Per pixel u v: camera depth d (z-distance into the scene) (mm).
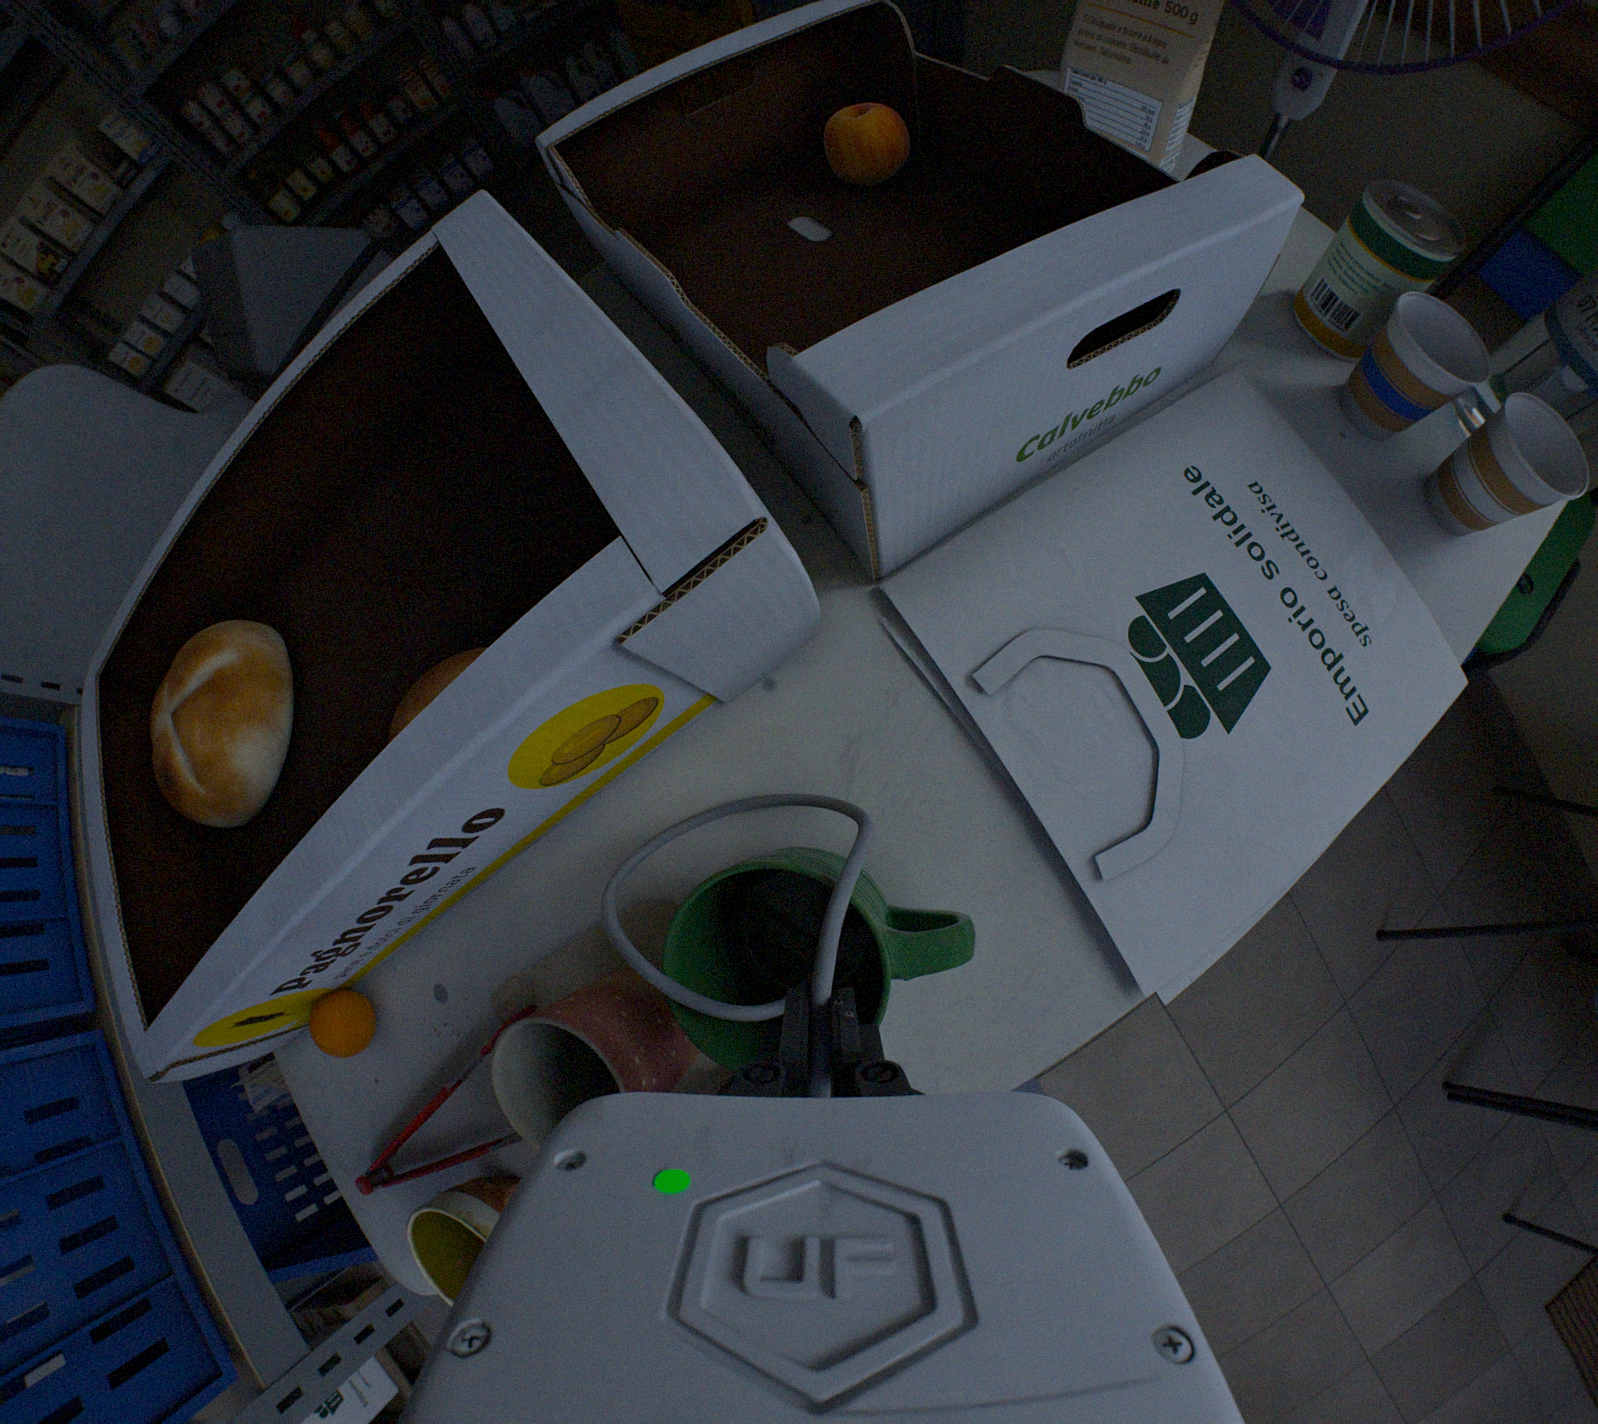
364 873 203
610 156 310
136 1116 222
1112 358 215
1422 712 220
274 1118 520
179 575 331
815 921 272
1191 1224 716
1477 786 736
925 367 169
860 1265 52
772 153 369
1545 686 585
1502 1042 610
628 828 306
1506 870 684
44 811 272
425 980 316
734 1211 62
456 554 363
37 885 243
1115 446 285
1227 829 238
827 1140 78
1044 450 267
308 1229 446
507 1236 54
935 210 346
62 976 231
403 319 322
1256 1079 758
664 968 201
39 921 231
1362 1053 708
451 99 1261
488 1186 244
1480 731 752
